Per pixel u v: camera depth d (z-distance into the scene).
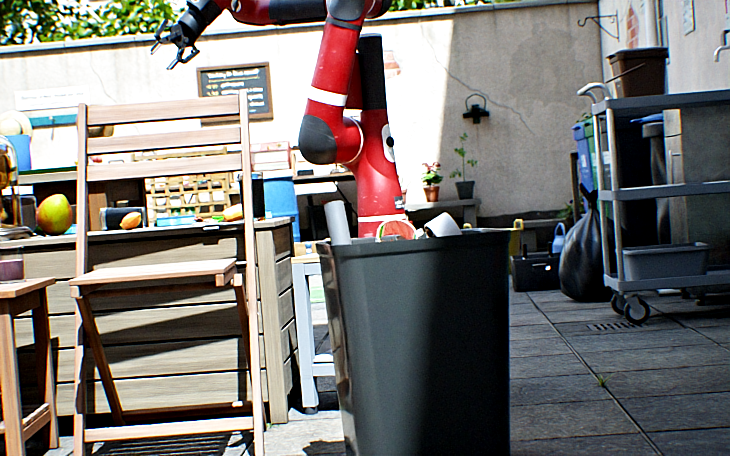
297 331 3.619
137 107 3.326
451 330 2.684
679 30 7.557
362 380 2.667
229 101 3.325
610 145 5.043
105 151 3.278
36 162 11.268
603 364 4.124
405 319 2.662
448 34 10.987
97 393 3.540
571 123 10.954
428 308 2.670
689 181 5.559
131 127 11.200
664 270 5.156
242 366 3.510
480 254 2.686
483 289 2.692
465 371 2.696
